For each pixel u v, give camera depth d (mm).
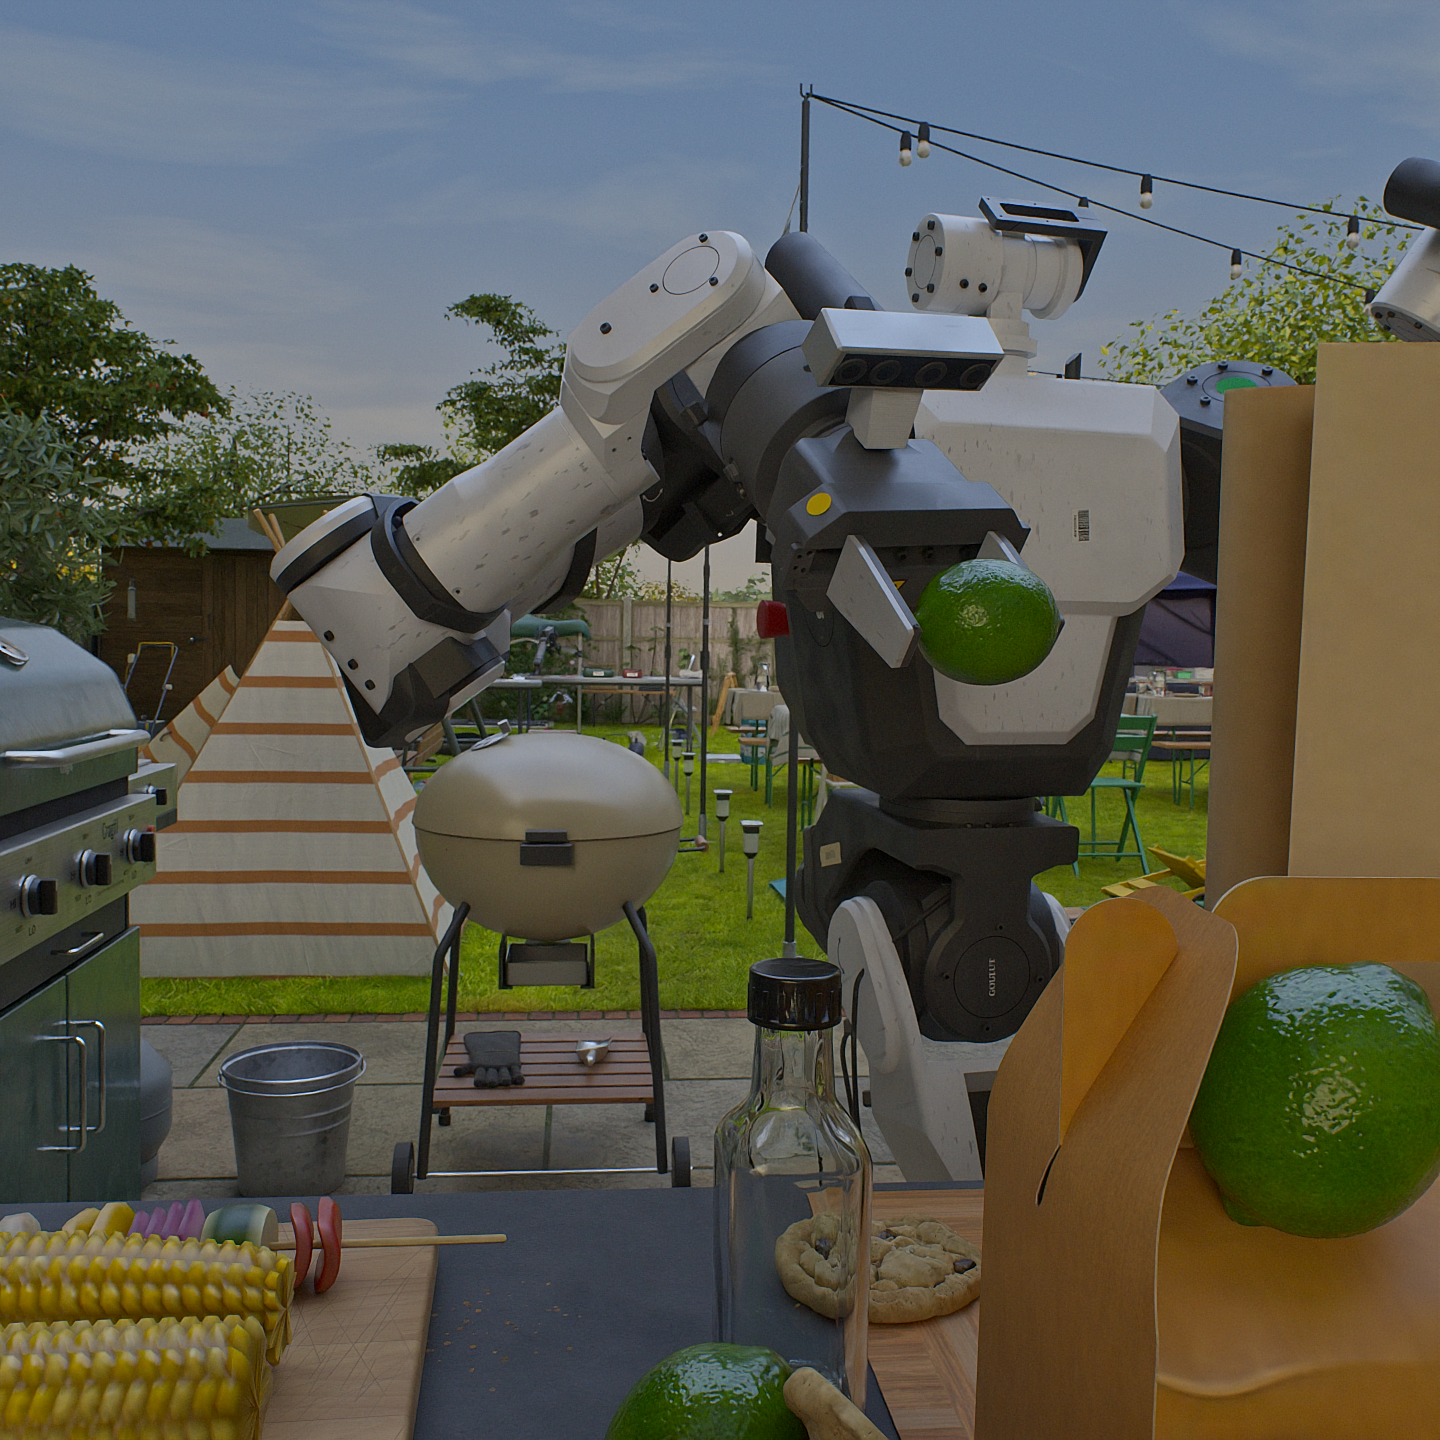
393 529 791
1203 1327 288
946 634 572
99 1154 2165
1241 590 594
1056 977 394
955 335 629
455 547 745
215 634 14974
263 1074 2970
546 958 3105
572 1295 530
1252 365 1086
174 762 5489
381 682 783
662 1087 2825
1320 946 346
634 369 708
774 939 5211
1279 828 580
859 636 967
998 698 959
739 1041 3961
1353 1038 290
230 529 15424
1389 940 347
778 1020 431
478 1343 493
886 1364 481
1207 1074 308
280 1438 406
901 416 644
